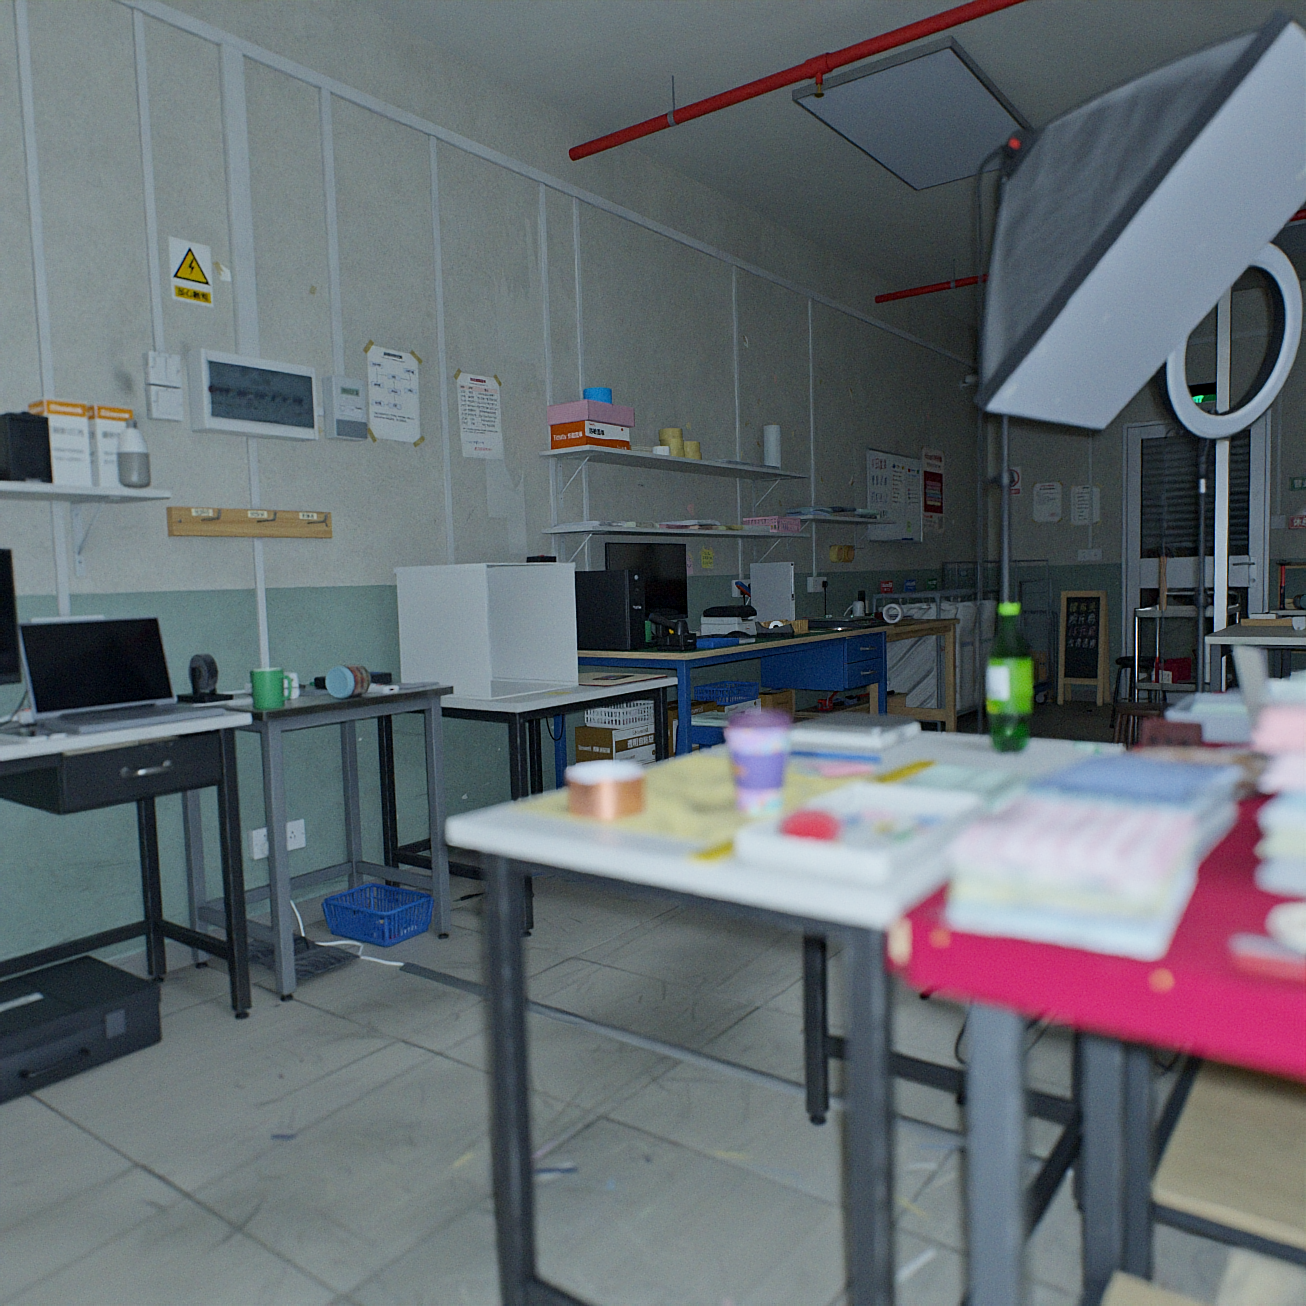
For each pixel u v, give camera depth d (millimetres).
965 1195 1703
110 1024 2255
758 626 4265
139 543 2721
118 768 2231
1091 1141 1196
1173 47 3665
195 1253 1611
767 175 4732
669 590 4307
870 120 4107
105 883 2669
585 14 3338
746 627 4365
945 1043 2250
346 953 2802
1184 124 1621
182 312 2803
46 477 2342
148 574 2743
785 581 4629
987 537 8165
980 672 2190
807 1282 1505
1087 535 7732
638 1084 2108
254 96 2961
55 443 2411
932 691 6226
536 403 3940
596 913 3193
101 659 2423
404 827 3464
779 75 3484
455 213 3588
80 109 2578
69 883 2597
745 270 5129
